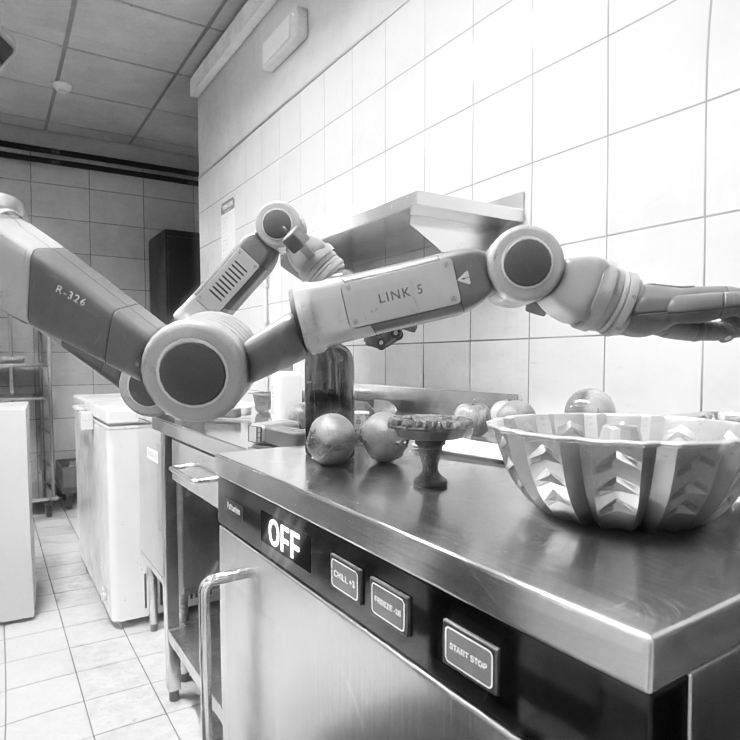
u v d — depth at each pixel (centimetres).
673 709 34.4
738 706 38.6
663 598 38.0
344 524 61.0
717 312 49.6
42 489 415.9
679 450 46.9
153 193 481.0
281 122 249.5
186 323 50.1
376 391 187.6
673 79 107.7
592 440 48.2
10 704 179.4
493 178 146.8
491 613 43.2
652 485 49.2
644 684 33.0
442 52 161.7
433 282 51.1
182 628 180.0
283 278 252.5
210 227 331.9
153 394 51.2
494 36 145.2
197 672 154.5
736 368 100.0
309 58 227.7
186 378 50.6
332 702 65.3
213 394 51.1
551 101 131.3
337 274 84.6
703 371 104.9
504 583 42.0
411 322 51.9
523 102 138.1
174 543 179.2
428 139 167.7
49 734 164.9
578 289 50.7
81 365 456.8
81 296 50.1
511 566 44.0
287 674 75.3
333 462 82.5
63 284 49.8
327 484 72.1
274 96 255.6
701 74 103.5
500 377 146.1
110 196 463.6
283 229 83.4
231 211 302.3
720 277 101.9
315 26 223.1
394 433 84.2
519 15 138.2
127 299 55.1
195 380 50.7
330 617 65.1
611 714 35.4
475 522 55.6
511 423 66.1
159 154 482.7
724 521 55.7
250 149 279.1
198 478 141.1
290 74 242.0
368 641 58.6
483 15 148.1
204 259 342.8
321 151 220.8
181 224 493.8
